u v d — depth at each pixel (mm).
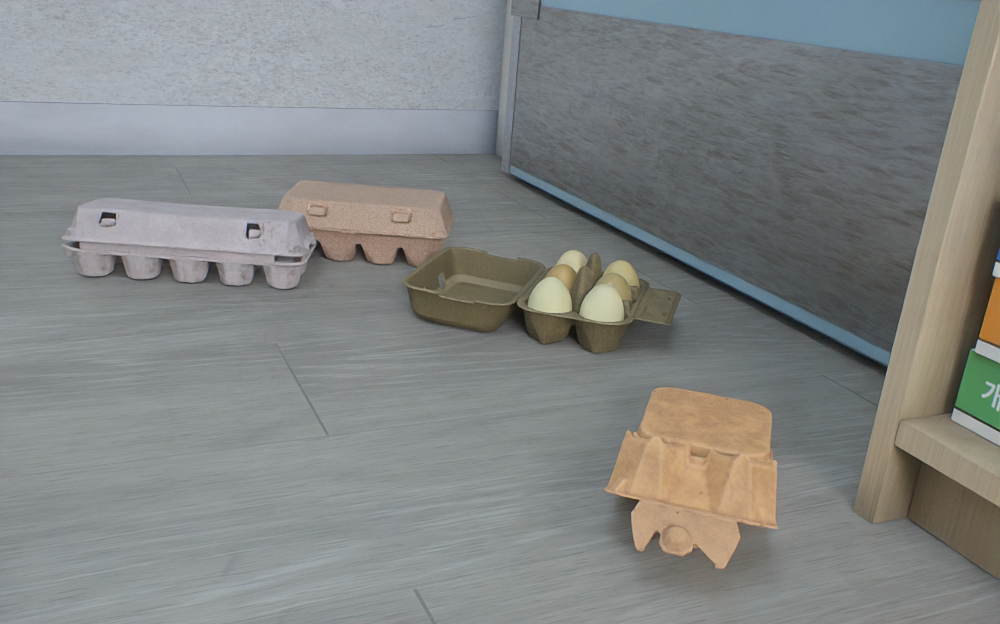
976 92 534
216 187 1371
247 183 1409
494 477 650
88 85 1479
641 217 1206
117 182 1353
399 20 1635
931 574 582
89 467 624
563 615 516
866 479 631
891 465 616
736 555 584
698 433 652
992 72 527
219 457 648
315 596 516
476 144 1766
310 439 682
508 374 817
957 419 603
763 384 839
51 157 1469
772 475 544
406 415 729
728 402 704
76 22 1443
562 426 731
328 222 1056
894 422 605
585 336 870
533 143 1466
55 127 1474
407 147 1713
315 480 629
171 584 517
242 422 698
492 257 1023
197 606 502
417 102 1700
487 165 1675
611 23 1235
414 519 594
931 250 569
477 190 1482
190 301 927
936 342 590
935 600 557
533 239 1236
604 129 1271
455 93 1723
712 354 898
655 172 1170
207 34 1521
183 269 962
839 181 895
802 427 762
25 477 608
